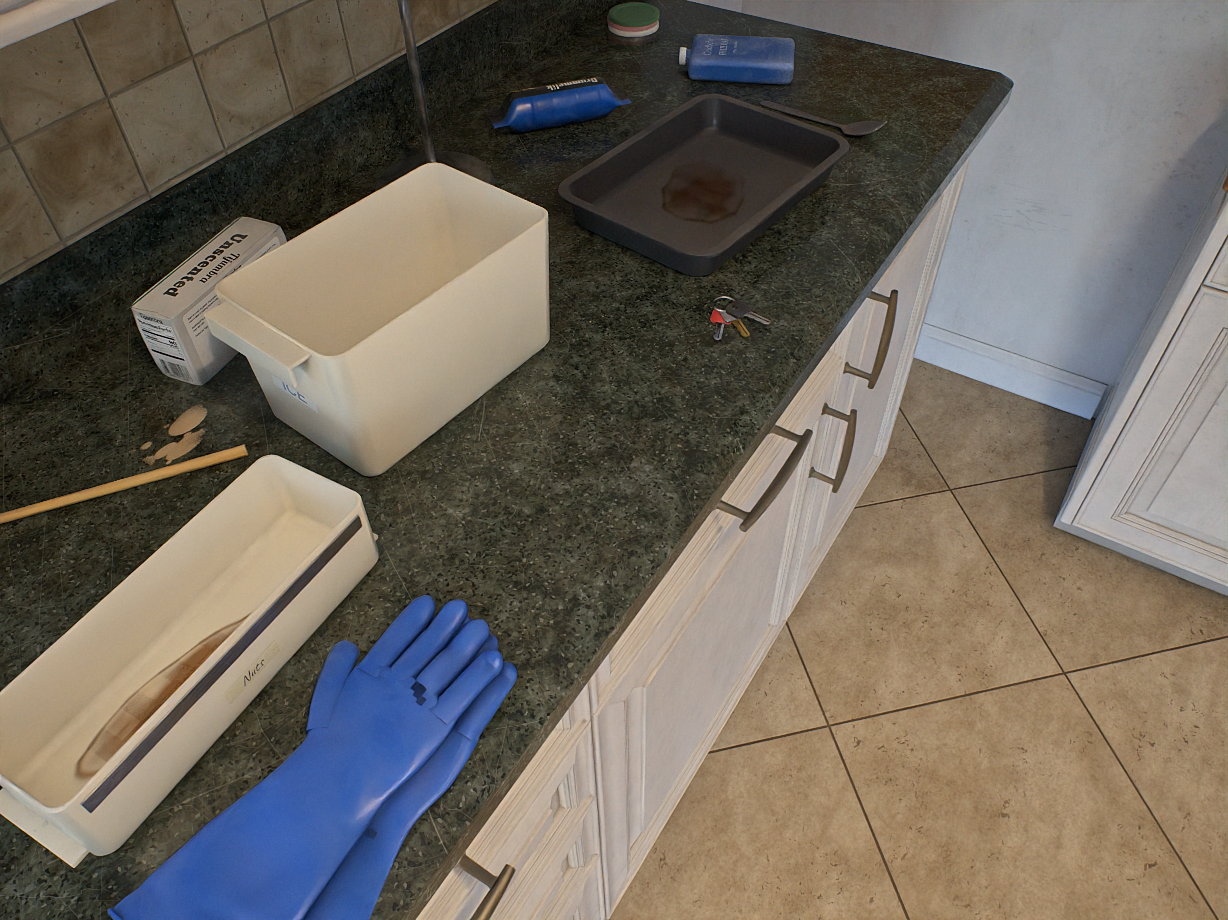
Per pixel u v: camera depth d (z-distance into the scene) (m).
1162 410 1.560
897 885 1.462
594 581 0.755
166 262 1.001
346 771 0.627
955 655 1.737
